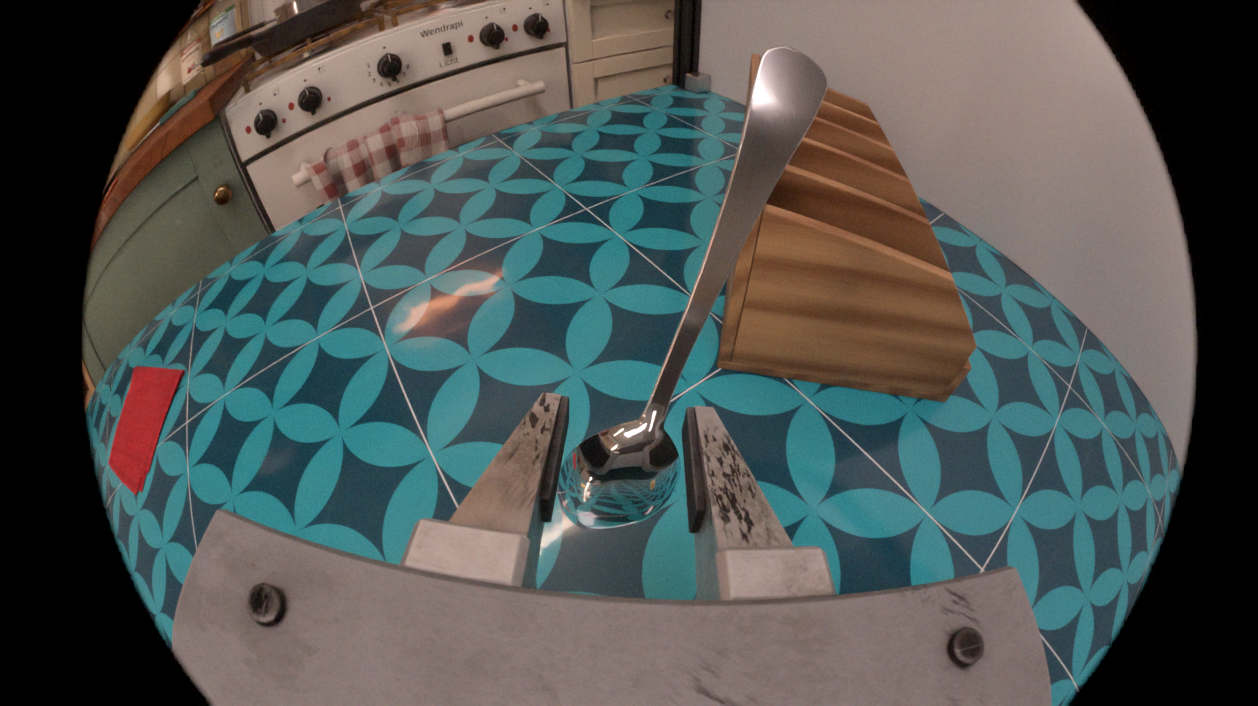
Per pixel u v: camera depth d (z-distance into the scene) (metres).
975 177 0.390
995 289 0.365
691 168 0.483
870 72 0.430
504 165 0.496
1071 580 0.186
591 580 0.221
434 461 0.263
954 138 0.389
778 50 0.084
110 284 0.371
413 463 0.262
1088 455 0.245
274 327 0.338
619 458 0.106
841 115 0.348
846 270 0.226
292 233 0.434
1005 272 0.383
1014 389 0.290
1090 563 0.188
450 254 0.391
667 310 0.343
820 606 0.051
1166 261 0.201
